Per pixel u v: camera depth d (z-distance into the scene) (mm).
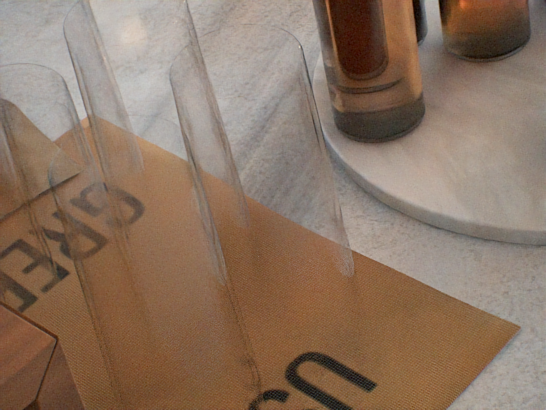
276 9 979
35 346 542
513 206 774
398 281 762
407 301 750
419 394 701
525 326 726
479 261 766
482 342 717
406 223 797
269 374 728
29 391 543
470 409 692
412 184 801
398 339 731
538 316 729
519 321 729
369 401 703
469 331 725
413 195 794
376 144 832
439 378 706
